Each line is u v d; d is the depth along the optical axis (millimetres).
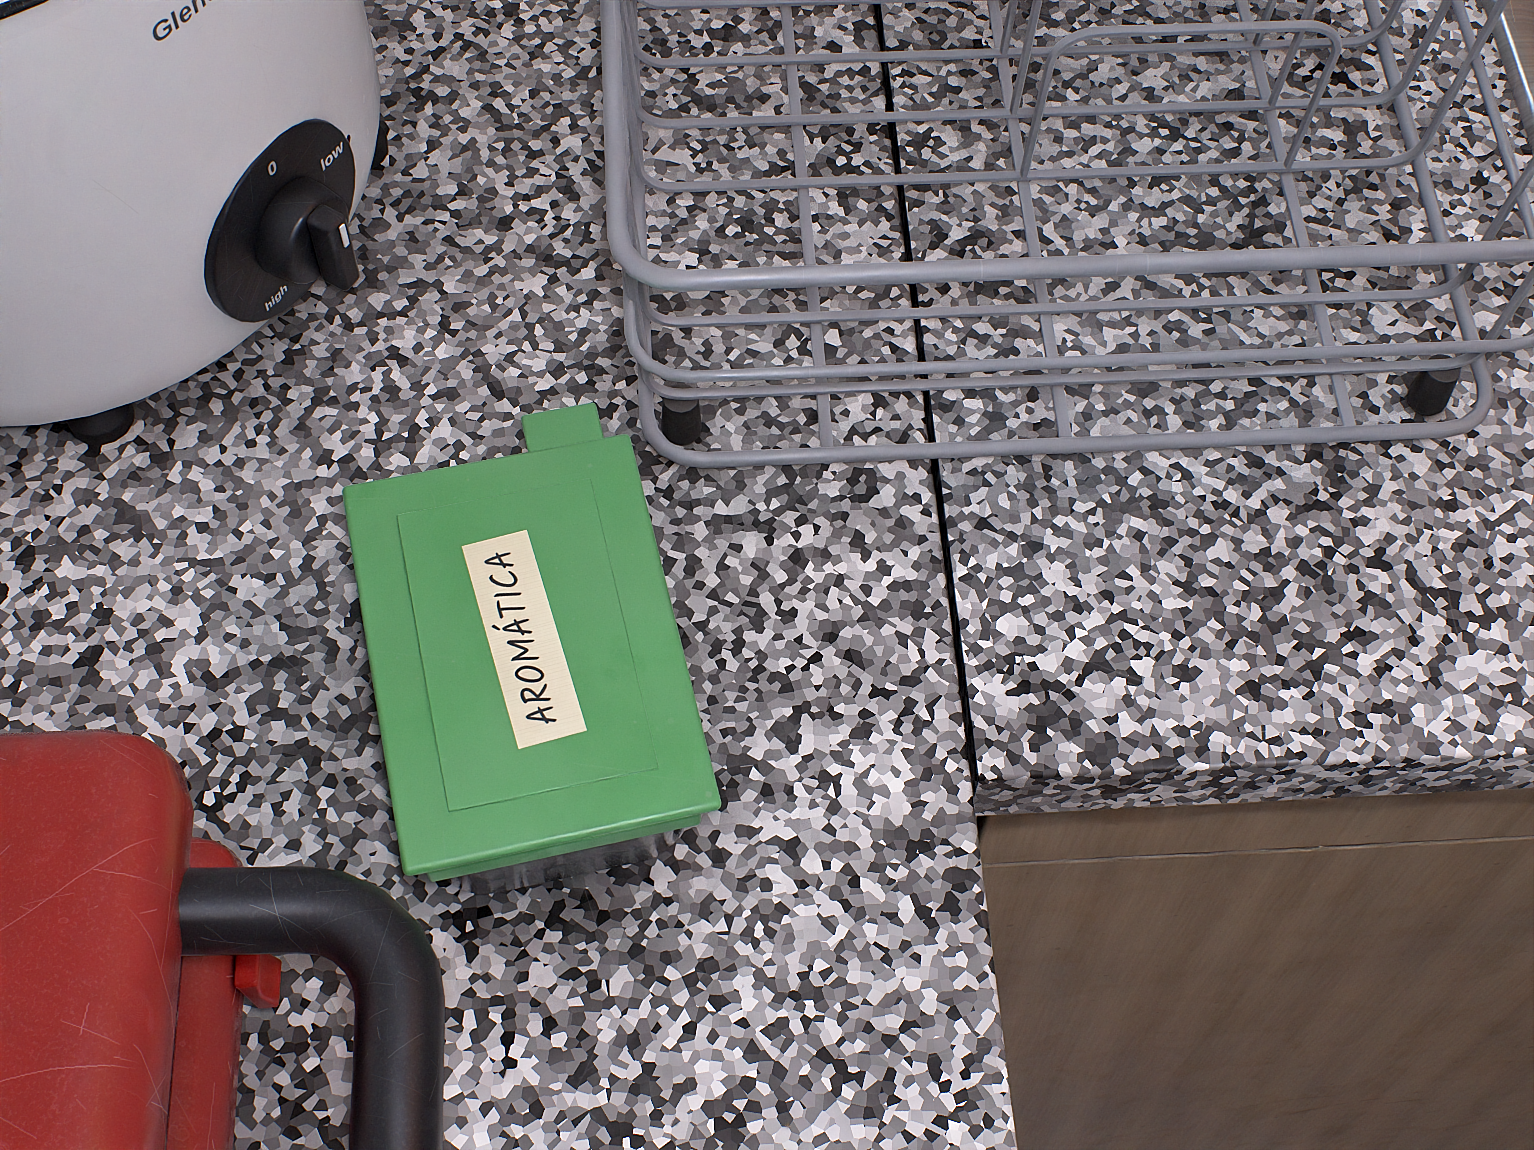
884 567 651
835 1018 575
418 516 597
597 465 609
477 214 722
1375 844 798
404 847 545
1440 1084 1131
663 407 661
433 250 713
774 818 606
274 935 486
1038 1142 1189
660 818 551
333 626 636
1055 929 859
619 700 567
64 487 659
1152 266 559
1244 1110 1154
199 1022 525
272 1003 551
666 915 589
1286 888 832
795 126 719
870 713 624
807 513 661
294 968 579
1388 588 651
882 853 601
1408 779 635
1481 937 905
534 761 557
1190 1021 991
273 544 650
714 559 651
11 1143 434
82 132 556
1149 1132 1185
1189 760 619
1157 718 626
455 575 587
